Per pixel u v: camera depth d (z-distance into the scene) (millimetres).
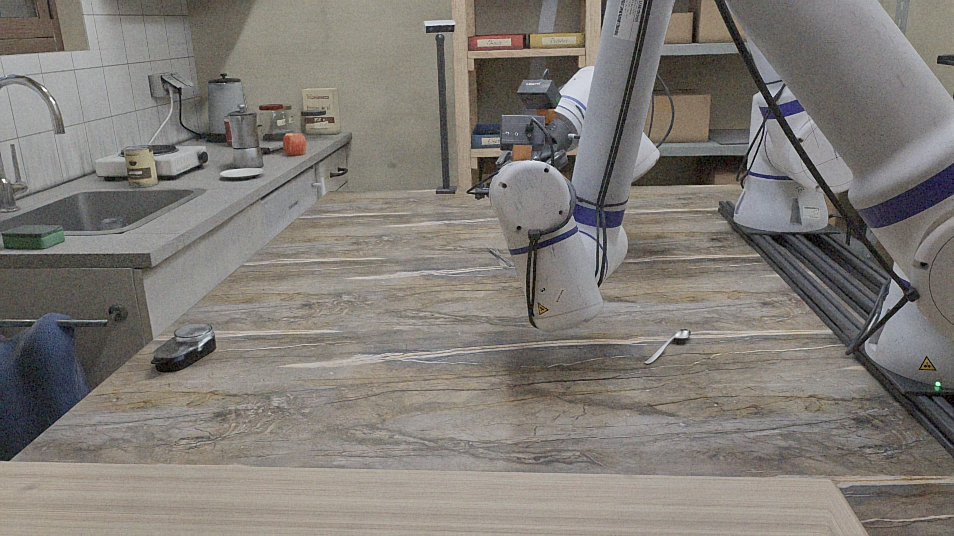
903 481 837
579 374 1113
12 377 1433
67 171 2155
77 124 2202
